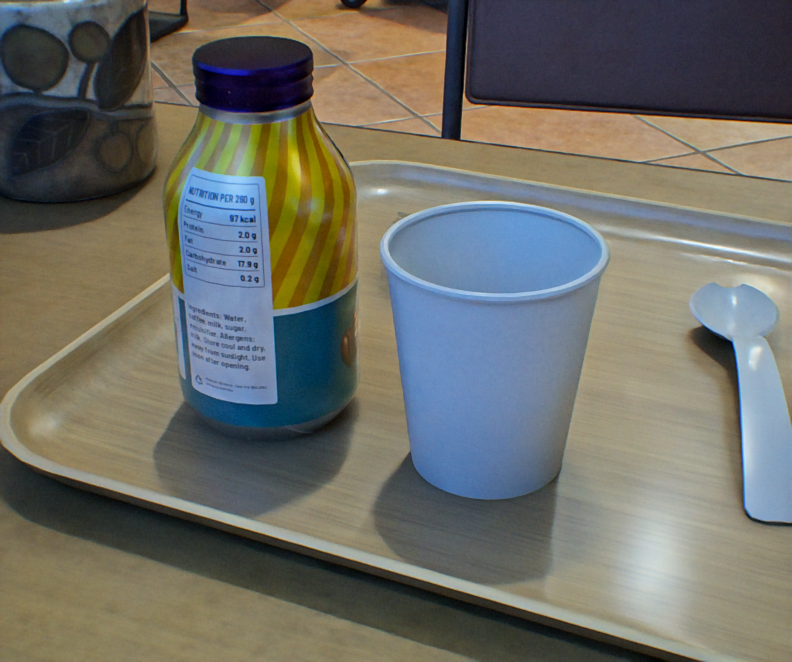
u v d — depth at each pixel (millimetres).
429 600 390
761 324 523
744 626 374
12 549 412
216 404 449
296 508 424
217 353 438
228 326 431
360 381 496
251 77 403
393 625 381
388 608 387
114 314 514
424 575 373
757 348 477
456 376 403
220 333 434
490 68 1184
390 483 437
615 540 409
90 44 624
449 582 370
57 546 414
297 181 416
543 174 694
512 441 415
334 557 385
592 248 424
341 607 388
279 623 382
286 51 419
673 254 595
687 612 379
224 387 444
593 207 623
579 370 421
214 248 419
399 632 378
